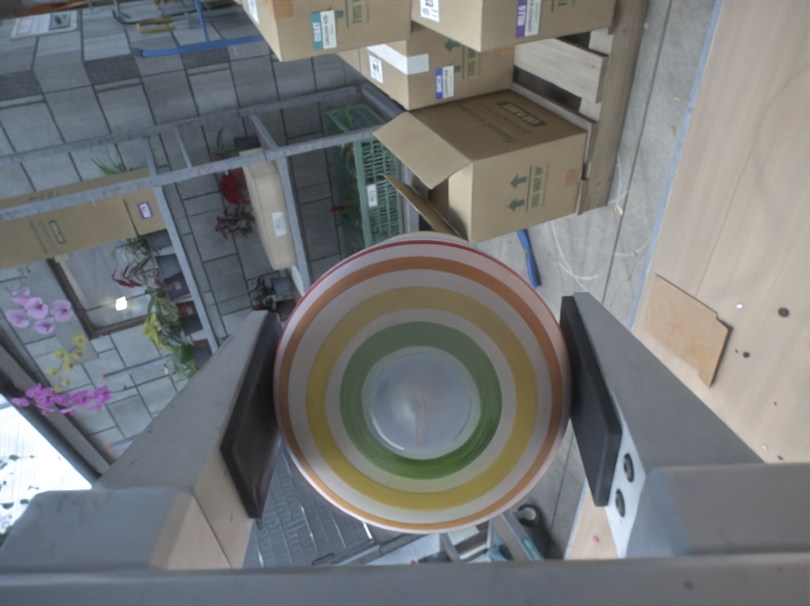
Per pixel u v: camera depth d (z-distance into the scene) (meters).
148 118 2.671
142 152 2.745
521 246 2.302
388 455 0.088
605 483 0.080
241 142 2.676
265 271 3.421
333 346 0.086
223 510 0.078
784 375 0.312
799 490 0.059
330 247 3.522
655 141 1.505
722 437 0.069
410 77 1.655
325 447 0.088
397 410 0.086
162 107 2.669
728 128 0.299
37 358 3.120
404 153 1.587
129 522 0.063
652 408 0.074
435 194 1.841
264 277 3.153
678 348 0.380
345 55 2.095
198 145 2.837
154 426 0.080
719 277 0.333
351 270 0.087
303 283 2.763
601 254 1.852
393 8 1.476
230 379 0.087
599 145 1.595
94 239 2.267
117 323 3.253
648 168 1.556
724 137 0.302
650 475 0.063
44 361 3.147
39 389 2.589
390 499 0.089
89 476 3.679
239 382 0.086
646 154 1.547
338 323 0.086
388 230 2.891
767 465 0.062
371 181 2.878
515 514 2.906
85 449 3.545
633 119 1.552
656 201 1.565
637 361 0.082
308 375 0.087
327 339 0.086
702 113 0.310
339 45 1.482
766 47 0.268
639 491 0.069
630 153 1.600
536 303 0.087
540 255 2.191
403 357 0.085
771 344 0.314
